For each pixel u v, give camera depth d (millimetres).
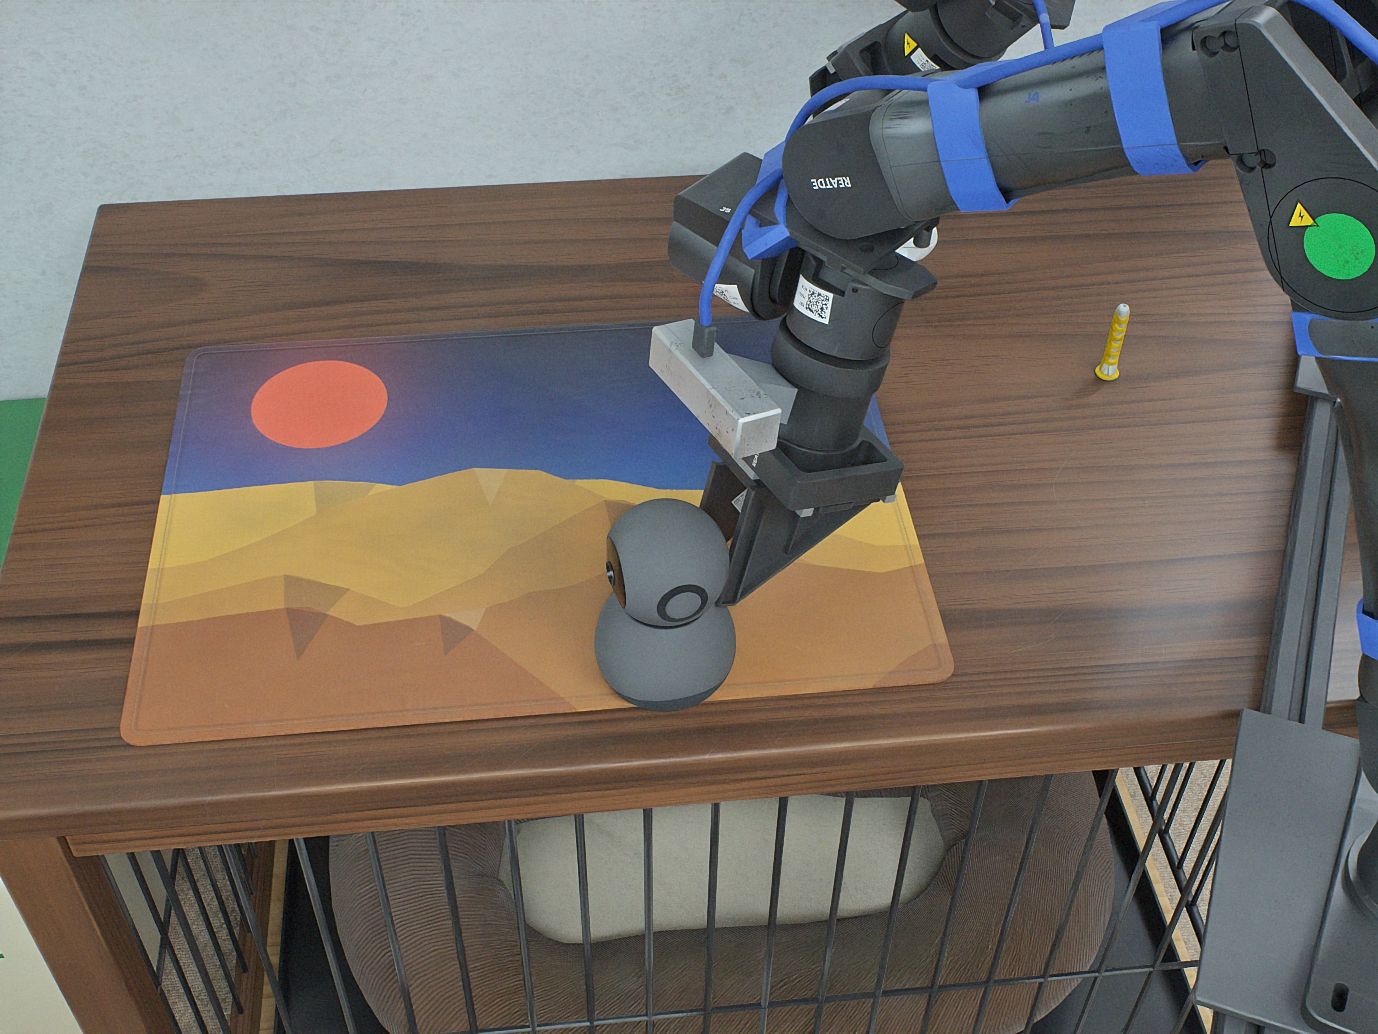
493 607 965
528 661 935
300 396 1101
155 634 946
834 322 801
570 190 1291
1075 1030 1247
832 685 926
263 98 1240
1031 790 1436
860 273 766
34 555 994
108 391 1106
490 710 909
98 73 1211
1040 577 994
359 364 1126
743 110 1296
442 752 891
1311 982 748
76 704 911
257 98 1240
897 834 1552
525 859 1517
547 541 1005
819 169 757
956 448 1078
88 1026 1041
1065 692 929
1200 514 1036
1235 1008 748
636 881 1514
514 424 1083
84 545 1001
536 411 1093
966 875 1426
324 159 1284
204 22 1192
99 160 1262
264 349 1136
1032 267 1226
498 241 1240
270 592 971
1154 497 1047
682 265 849
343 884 1392
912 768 959
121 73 1213
